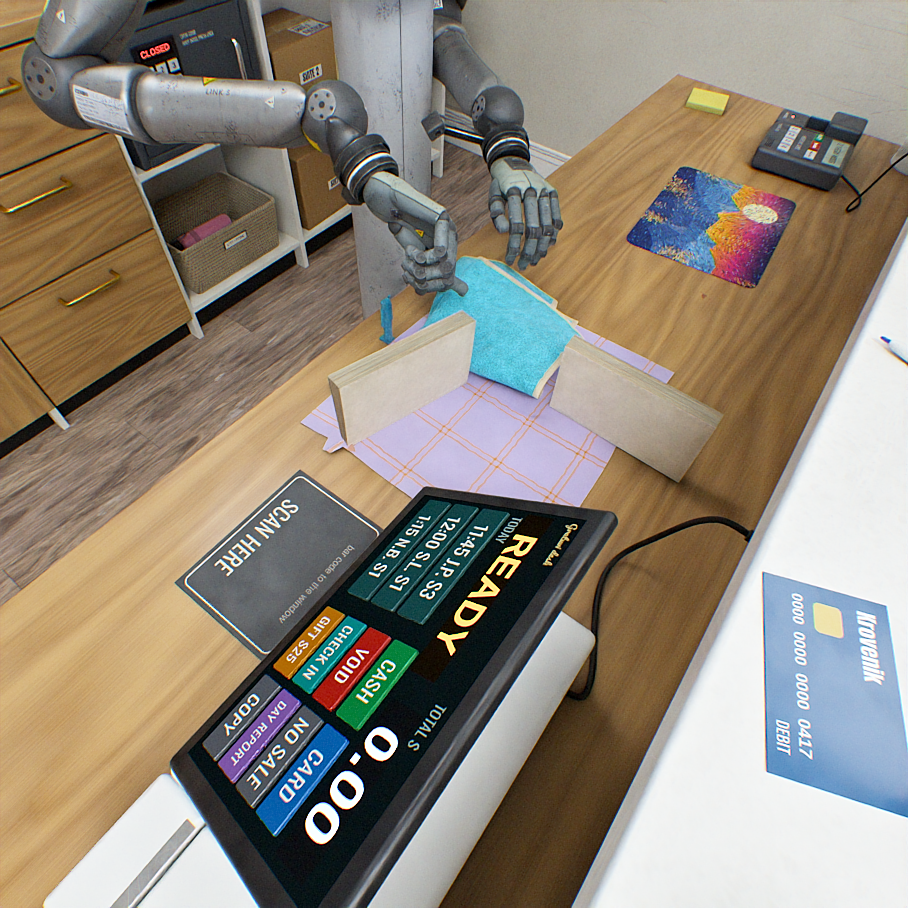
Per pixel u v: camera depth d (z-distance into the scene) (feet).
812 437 1.038
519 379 2.214
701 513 2.077
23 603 1.788
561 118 7.215
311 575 1.873
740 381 2.466
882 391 1.103
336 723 1.029
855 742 0.737
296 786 0.948
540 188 2.378
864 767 0.721
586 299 2.737
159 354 5.760
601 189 3.303
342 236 7.014
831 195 3.367
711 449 2.247
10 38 3.462
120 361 5.217
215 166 6.182
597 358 2.013
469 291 2.471
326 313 6.209
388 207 2.025
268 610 1.801
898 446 1.026
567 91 6.955
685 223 3.128
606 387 2.049
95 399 5.397
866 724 0.750
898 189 3.437
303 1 6.026
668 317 2.686
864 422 1.055
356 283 6.516
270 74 5.023
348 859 0.812
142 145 4.452
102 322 4.879
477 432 2.242
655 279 2.846
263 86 2.018
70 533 4.599
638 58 6.267
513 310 2.410
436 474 2.121
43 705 1.623
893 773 0.718
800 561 0.886
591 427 2.250
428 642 1.082
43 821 1.467
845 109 5.488
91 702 1.633
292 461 2.135
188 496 2.031
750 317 2.710
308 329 6.055
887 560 0.893
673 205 3.226
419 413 2.286
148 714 1.621
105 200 4.384
